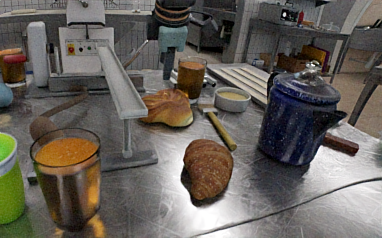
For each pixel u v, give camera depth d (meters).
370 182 0.416
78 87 0.671
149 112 0.555
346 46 4.267
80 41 2.223
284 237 0.310
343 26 4.224
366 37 3.976
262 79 0.888
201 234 0.318
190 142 0.460
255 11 3.405
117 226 0.317
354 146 0.499
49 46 0.653
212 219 0.336
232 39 3.644
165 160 0.445
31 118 0.549
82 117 0.569
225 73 0.936
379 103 3.186
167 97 0.593
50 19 2.091
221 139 0.521
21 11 2.145
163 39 0.421
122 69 0.493
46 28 2.122
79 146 0.298
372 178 0.428
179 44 0.433
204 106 0.638
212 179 0.365
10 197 0.281
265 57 3.620
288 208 0.362
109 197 0.360
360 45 4.053
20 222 0.306
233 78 0.887
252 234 0.316
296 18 2.985
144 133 0.523
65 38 2.175
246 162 0.455
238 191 0.387
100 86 0.696
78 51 2.259
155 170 0.419
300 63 3.537
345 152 0.500
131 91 0.411
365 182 0.419
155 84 0.796
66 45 2.202
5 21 1.972
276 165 0.452
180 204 0.356
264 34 3.634
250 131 0.560
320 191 0.390
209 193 0.358
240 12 3.392
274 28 3.006
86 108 0.611
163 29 0.411
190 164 0.396
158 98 0.589
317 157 0.480
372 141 0.550
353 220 0.337
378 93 3.586
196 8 4.824
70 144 0.300
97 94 0.693
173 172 0.417
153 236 0.307
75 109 0.602
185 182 0.398
